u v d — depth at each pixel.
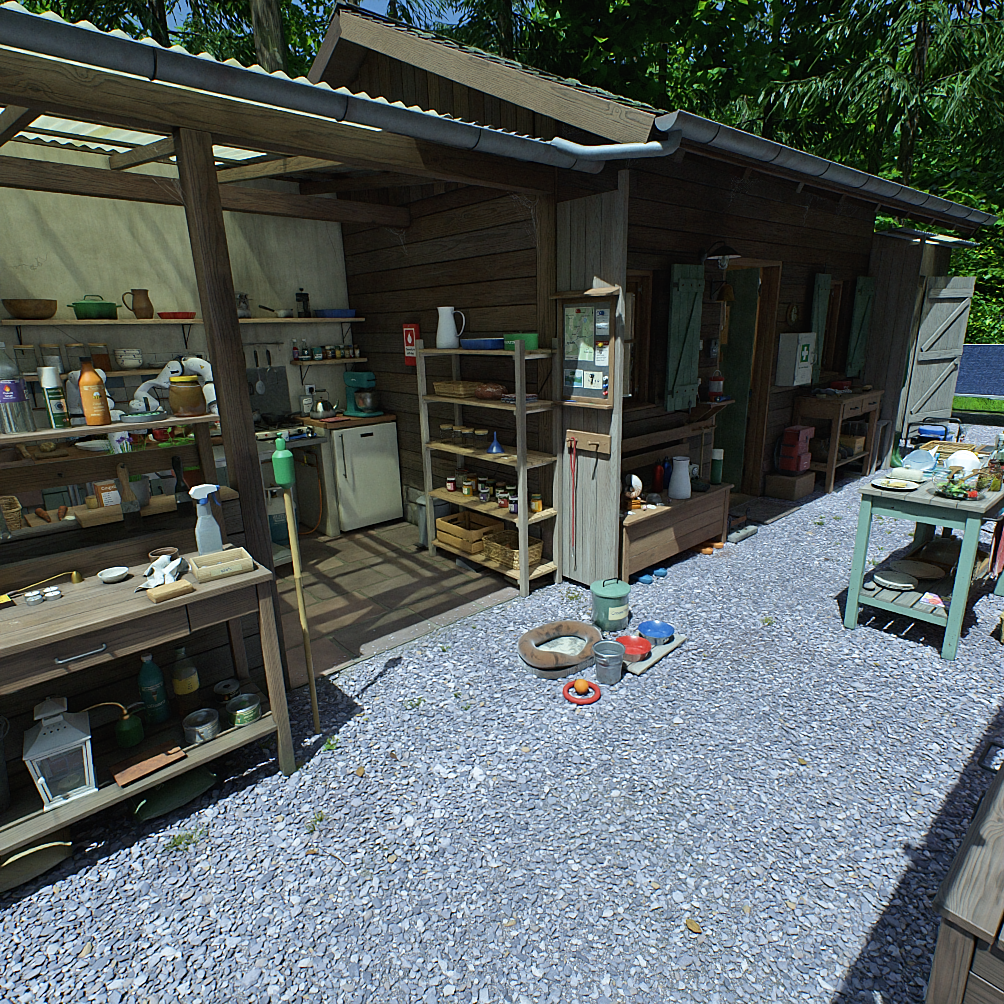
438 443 4.139
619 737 2.449
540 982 1.548
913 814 2.033
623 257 3.082
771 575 3.944
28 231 3.738
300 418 4.900
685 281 4.078
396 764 2.332
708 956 1.612
